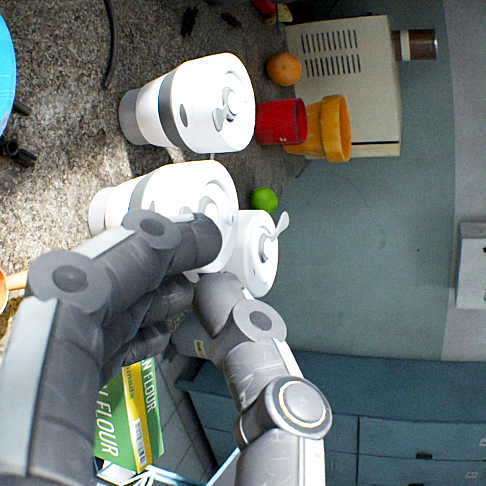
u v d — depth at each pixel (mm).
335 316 1928
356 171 1565
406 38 946
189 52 508
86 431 75
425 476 1697
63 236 332
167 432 1982
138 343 176
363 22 832
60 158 325
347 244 1728
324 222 1721
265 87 760
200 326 1958
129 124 389
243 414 151
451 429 1492
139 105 374
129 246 122
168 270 144
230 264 404
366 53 867
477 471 1564
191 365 2215
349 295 1844
